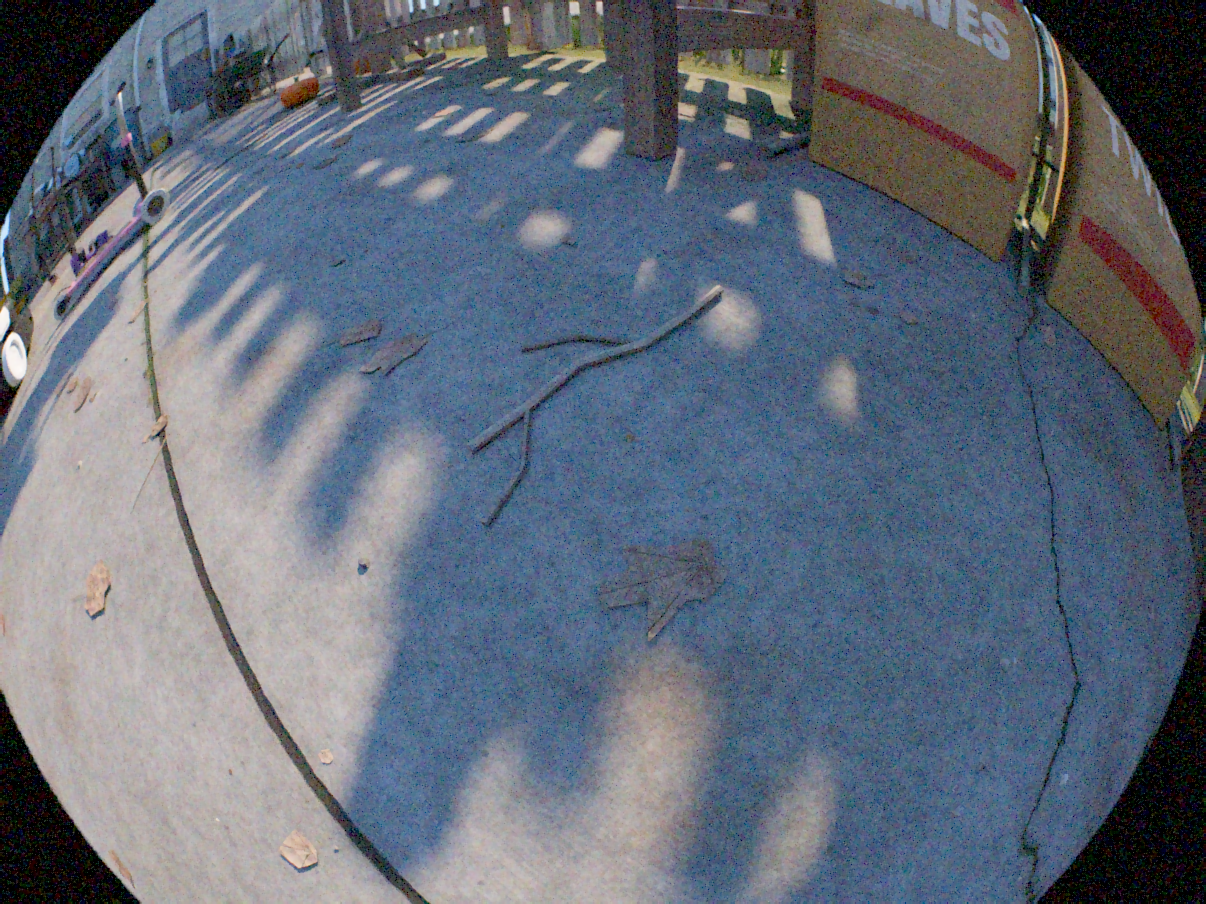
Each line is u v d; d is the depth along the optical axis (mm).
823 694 270
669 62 565
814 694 271
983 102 372
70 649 268
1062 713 209
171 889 133
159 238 881
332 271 569
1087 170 273
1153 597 221
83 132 2142
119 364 542
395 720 275
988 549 310
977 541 315
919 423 384
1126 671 194
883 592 304
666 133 664
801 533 336
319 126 1163
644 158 699
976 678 254
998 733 223
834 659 283
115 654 279
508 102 973
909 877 176
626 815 239
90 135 2266
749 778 246
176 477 395
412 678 292
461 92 1111
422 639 307
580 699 283
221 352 502
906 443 373
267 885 184
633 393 415
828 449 374
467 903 202
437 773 256
